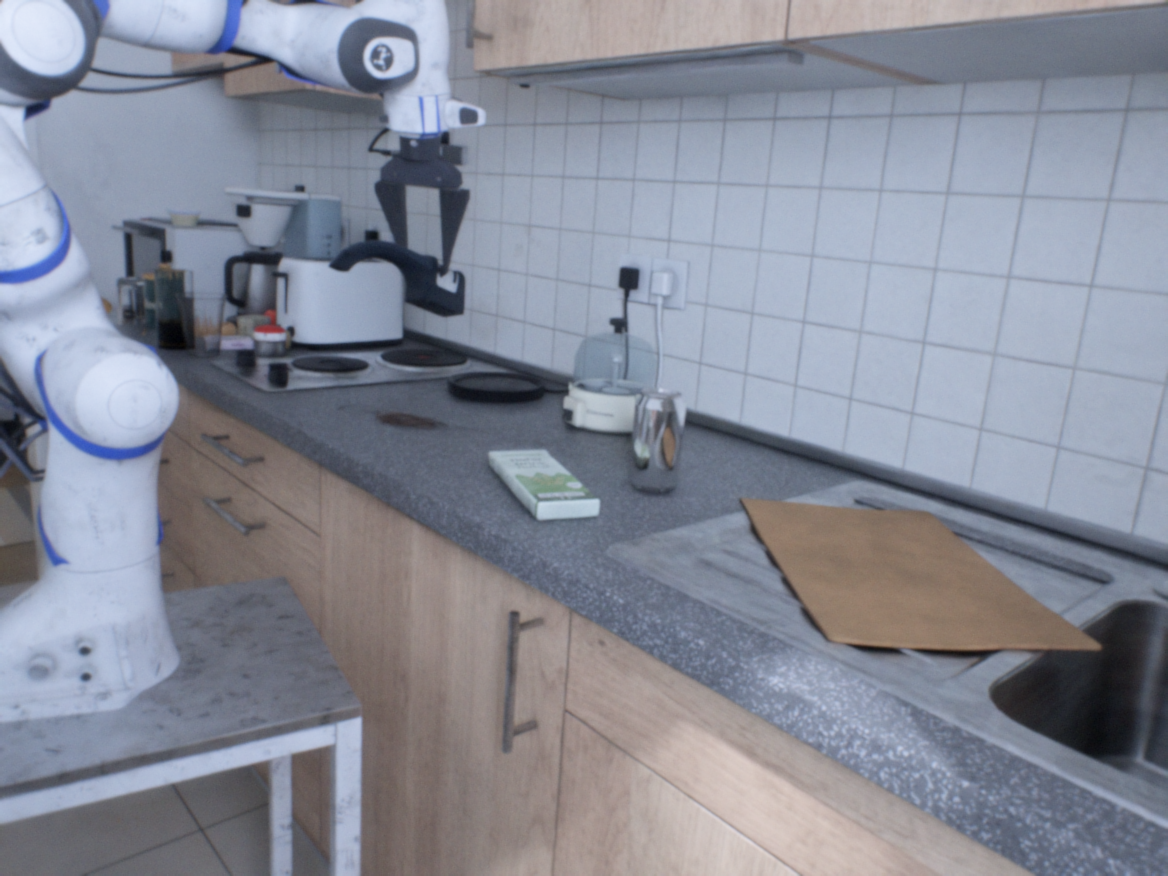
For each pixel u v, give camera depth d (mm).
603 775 943
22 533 3124
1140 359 1042
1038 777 606
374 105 2082
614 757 926
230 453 1548
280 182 2729
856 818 710
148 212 2674
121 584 956
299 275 1935
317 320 1955
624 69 1227
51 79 780
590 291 1737
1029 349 1134
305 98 2038
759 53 1060
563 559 917
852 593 879
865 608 847
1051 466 1129
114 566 947
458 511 1033
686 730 843
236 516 1678
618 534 999
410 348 2088
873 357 1298
